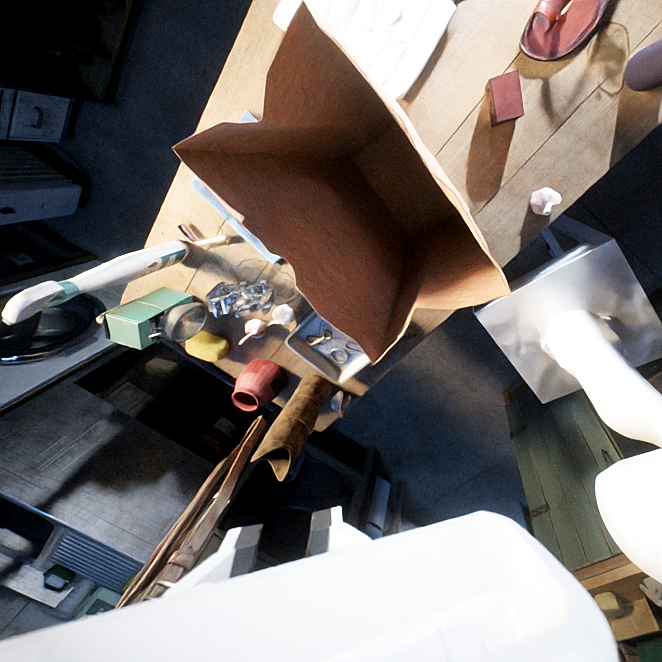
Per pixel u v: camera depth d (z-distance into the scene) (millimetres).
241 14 1152
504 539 101
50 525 1187
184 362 1625
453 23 436
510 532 103
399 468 2073
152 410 1732
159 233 628
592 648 60
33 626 1064
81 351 1313
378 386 1804
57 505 986
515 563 90
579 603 71
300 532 1689
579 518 981
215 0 1144
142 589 256
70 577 1110
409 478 2102
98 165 1458
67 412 1159
